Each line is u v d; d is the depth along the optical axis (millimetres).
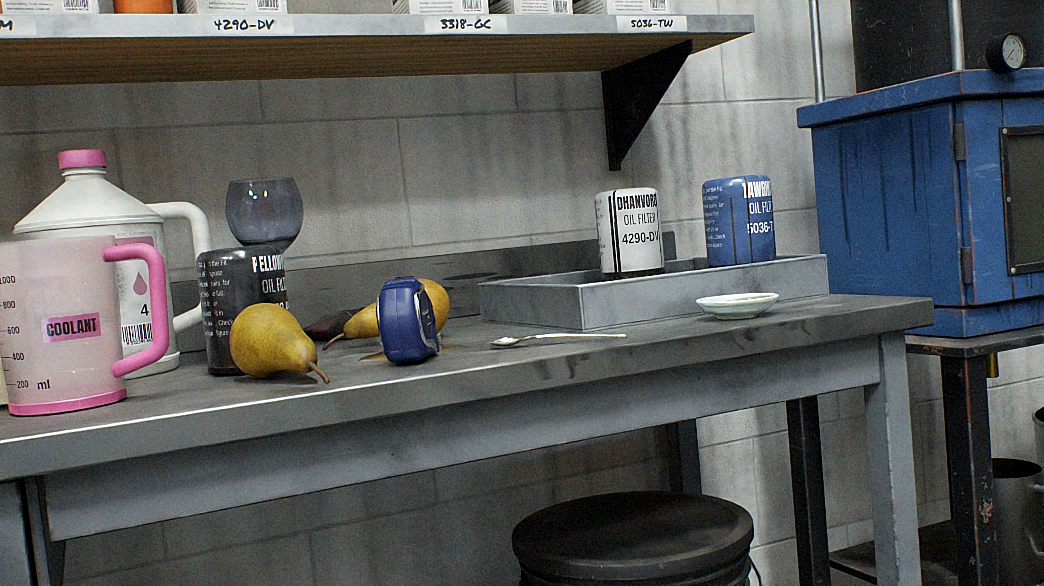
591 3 1381
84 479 848
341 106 1488
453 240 1566
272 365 971
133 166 1373
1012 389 2077
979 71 1341
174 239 1397
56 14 1047
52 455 806
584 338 1103
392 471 959
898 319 1168
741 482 1802
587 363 1002
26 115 1318
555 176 1635
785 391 1147
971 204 1364
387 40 1225
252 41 1158
